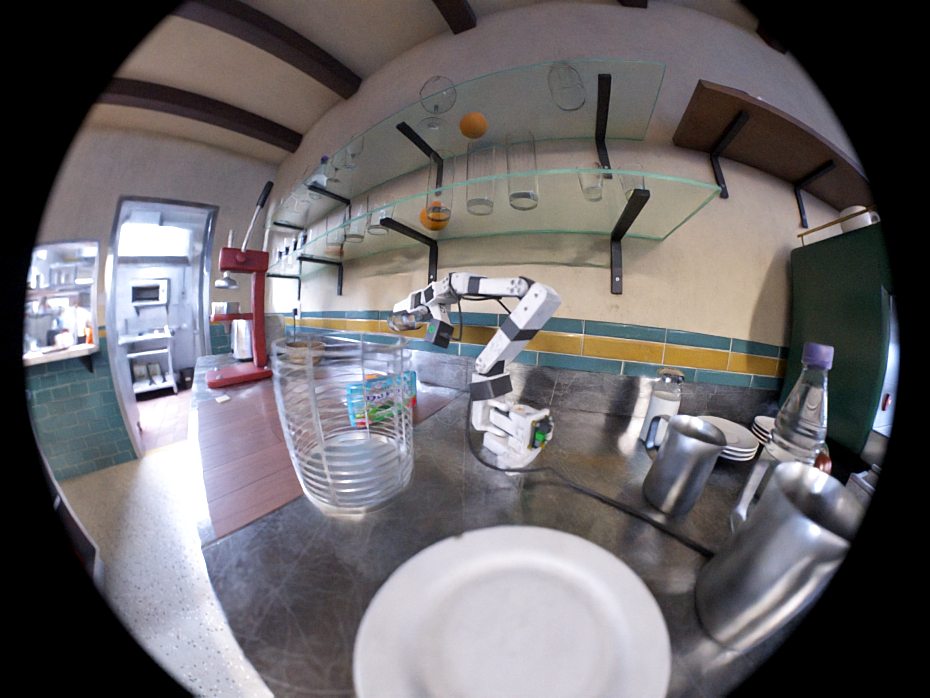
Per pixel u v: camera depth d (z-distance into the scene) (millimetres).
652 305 347
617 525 137
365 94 665
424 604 70
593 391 412
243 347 607
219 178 818
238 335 591
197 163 571
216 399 288
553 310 259
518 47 321
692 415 300
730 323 250
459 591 82
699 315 292
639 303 361
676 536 95
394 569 110
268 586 58
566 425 366
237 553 68
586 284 411
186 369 1695
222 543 67
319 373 604
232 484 132
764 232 153
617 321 389
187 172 528
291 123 852
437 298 359
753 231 174
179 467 582
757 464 57
